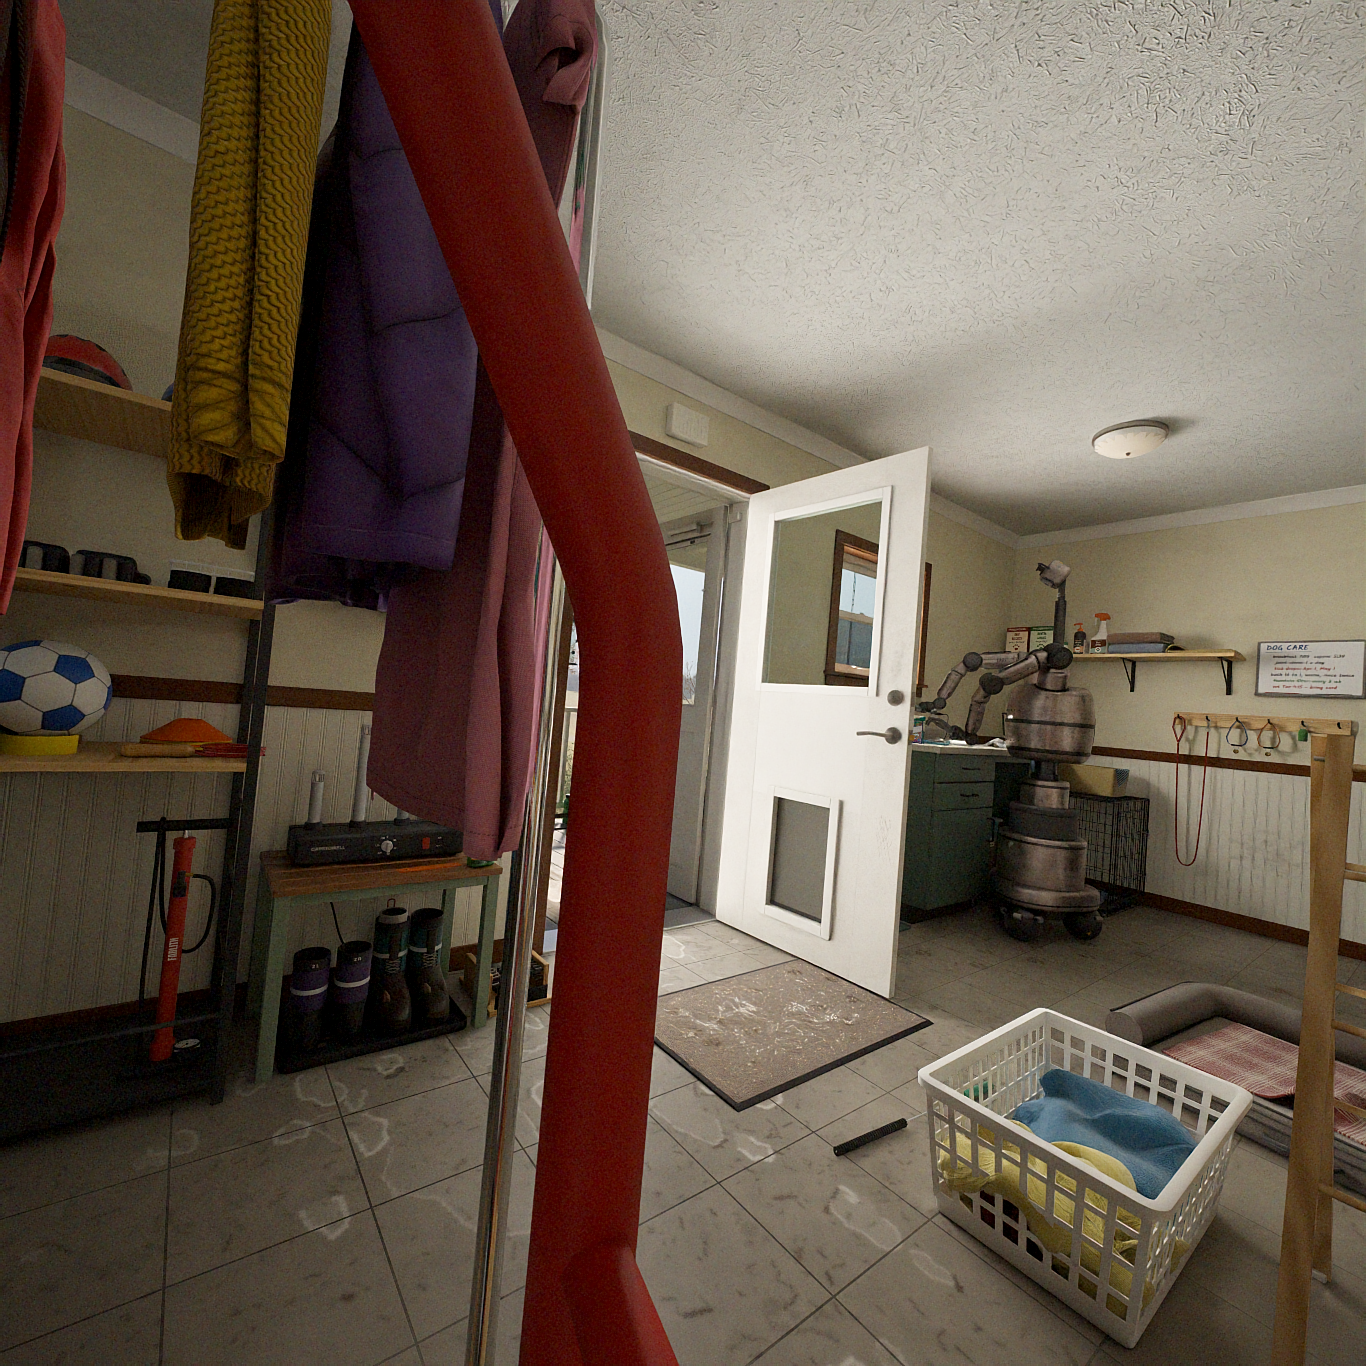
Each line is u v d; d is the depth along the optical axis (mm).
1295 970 2959
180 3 1386
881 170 1658
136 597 1445
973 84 1417
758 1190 1325
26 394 458
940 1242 1231
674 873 3273
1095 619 4157
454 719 462
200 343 289
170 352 1713
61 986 1612
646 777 137
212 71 286
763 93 1478
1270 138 1484
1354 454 2981
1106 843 4107
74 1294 991
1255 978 2811
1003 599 4639
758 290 2173
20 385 423
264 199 295
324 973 1694
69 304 1590
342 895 1638
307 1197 1211
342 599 467
